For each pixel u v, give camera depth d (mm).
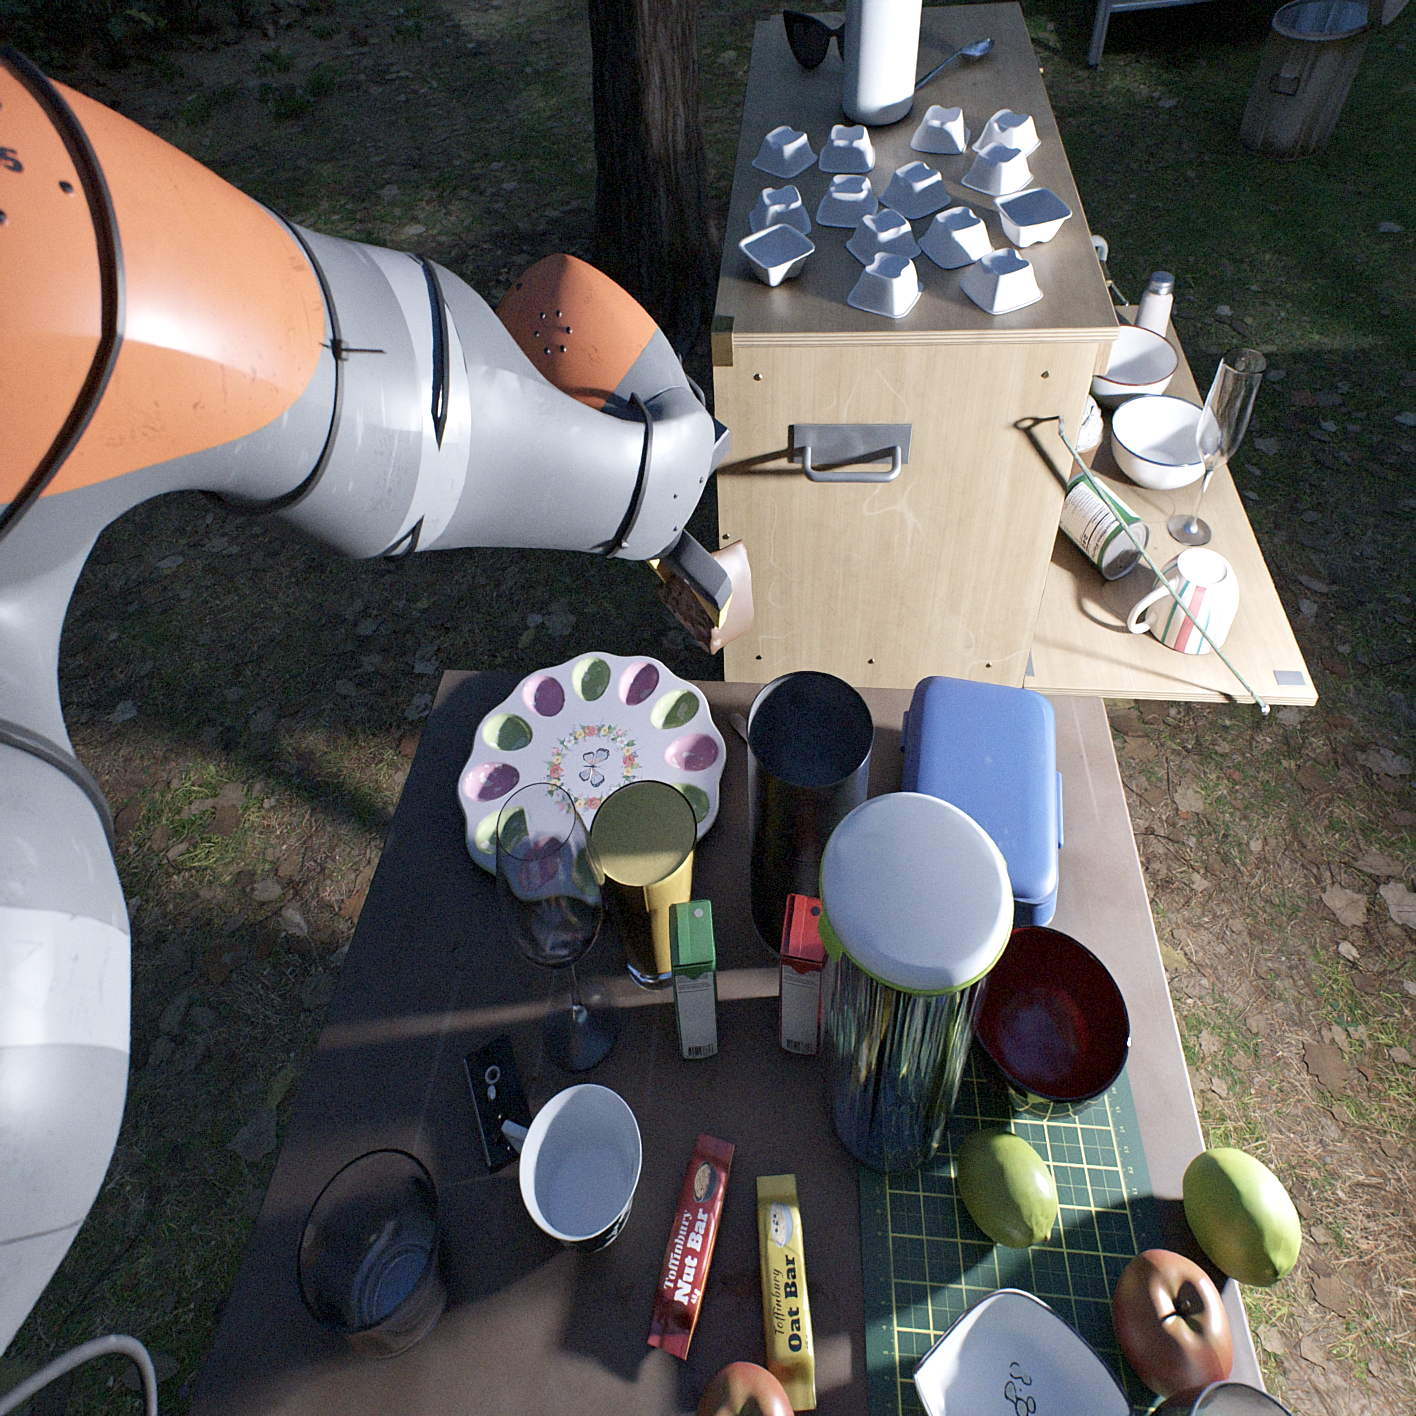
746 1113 775
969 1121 758
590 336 628
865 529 1113
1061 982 783
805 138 1201
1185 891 1879
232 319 378
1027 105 1269
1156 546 1371
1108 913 862
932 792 855
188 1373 1500
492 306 709
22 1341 1549
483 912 900
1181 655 1246
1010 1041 782
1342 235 3302
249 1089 1757
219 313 372
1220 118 3912
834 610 1189
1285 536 2453
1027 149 1185
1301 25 3682
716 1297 699
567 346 626
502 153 4181
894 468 1029
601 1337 689
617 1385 672
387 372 472
